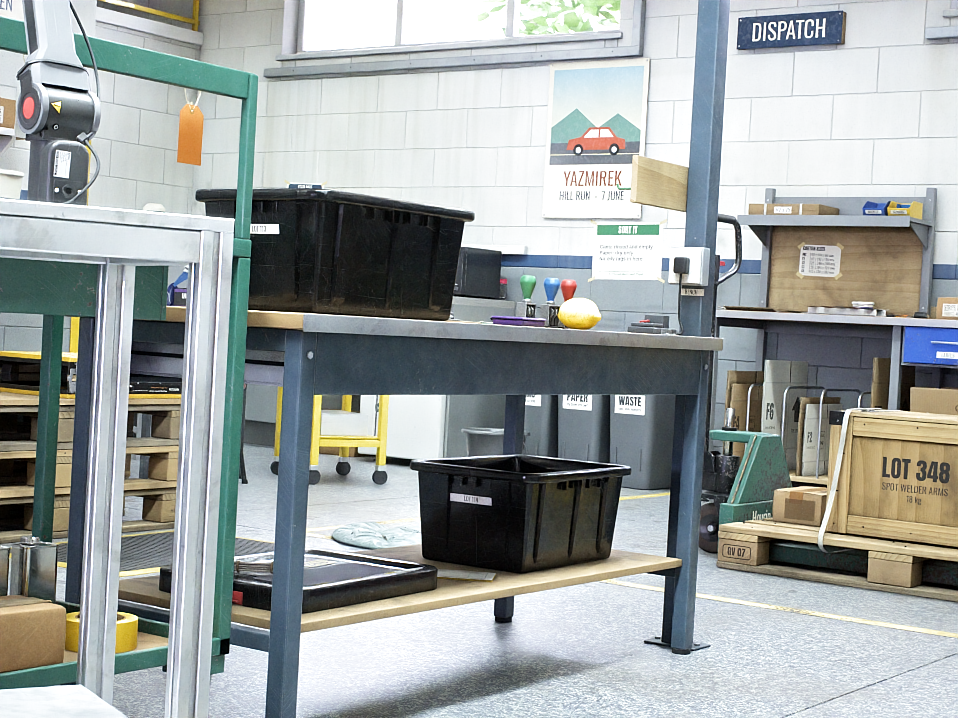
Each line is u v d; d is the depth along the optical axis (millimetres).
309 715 3141
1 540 5142
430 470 3653
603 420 8353
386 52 9641
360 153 9772
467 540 3633
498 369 3256
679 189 4031
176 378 3276
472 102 9305
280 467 2801
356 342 2898
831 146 8048
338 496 7079
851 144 7988
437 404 8652
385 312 3091
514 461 4038
